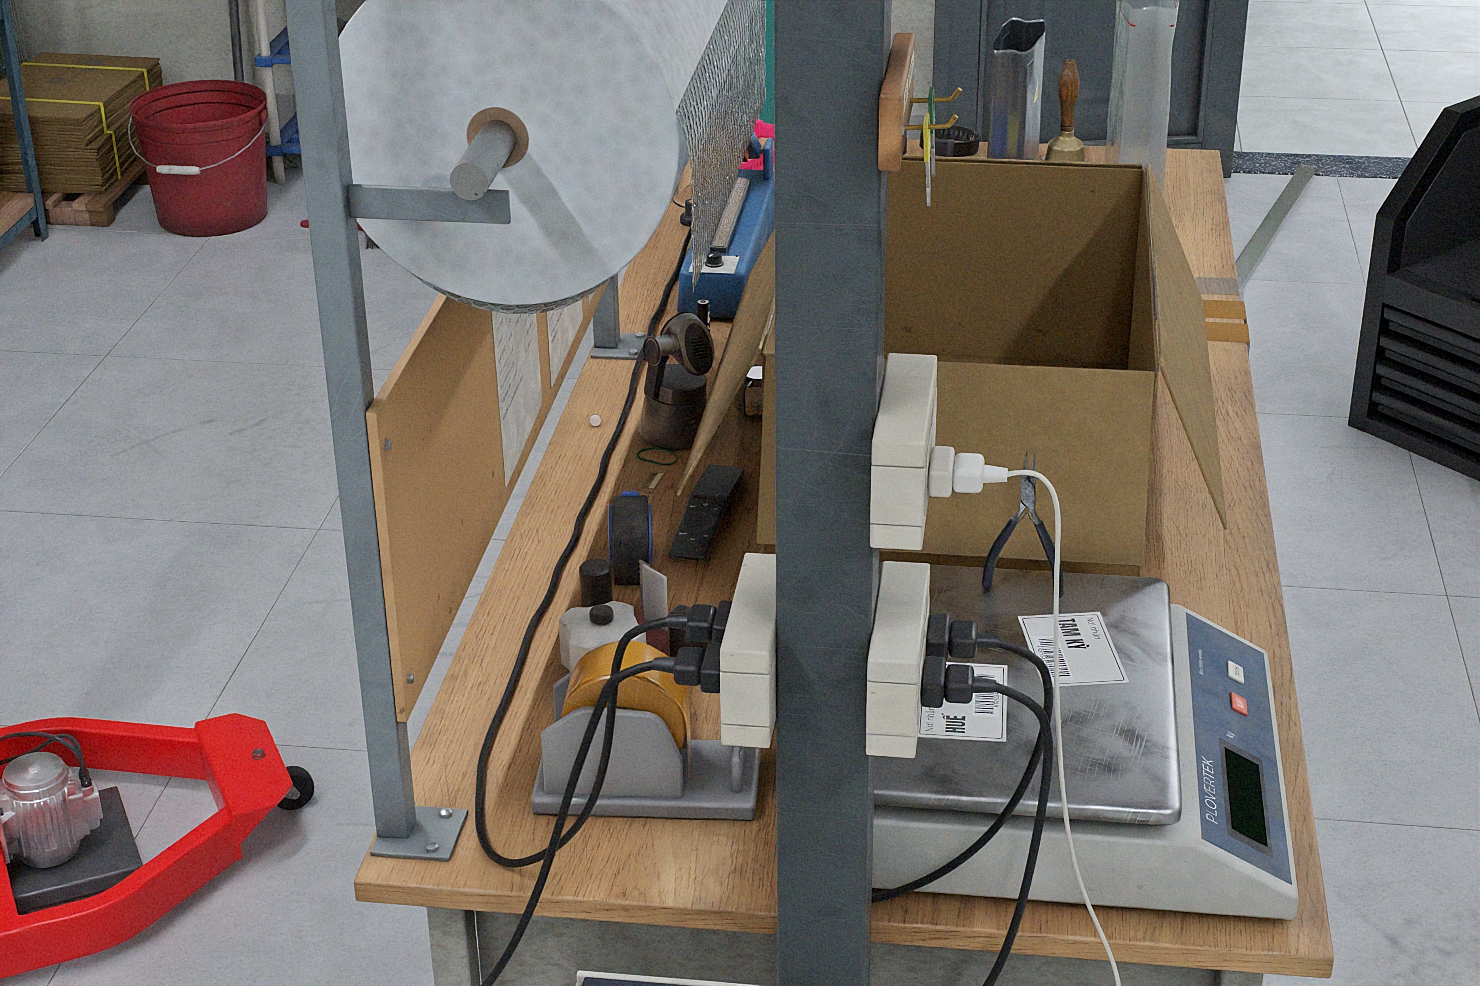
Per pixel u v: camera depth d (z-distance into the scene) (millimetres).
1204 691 1745
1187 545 2061
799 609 1405
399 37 1460
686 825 1707
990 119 2788
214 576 3597
